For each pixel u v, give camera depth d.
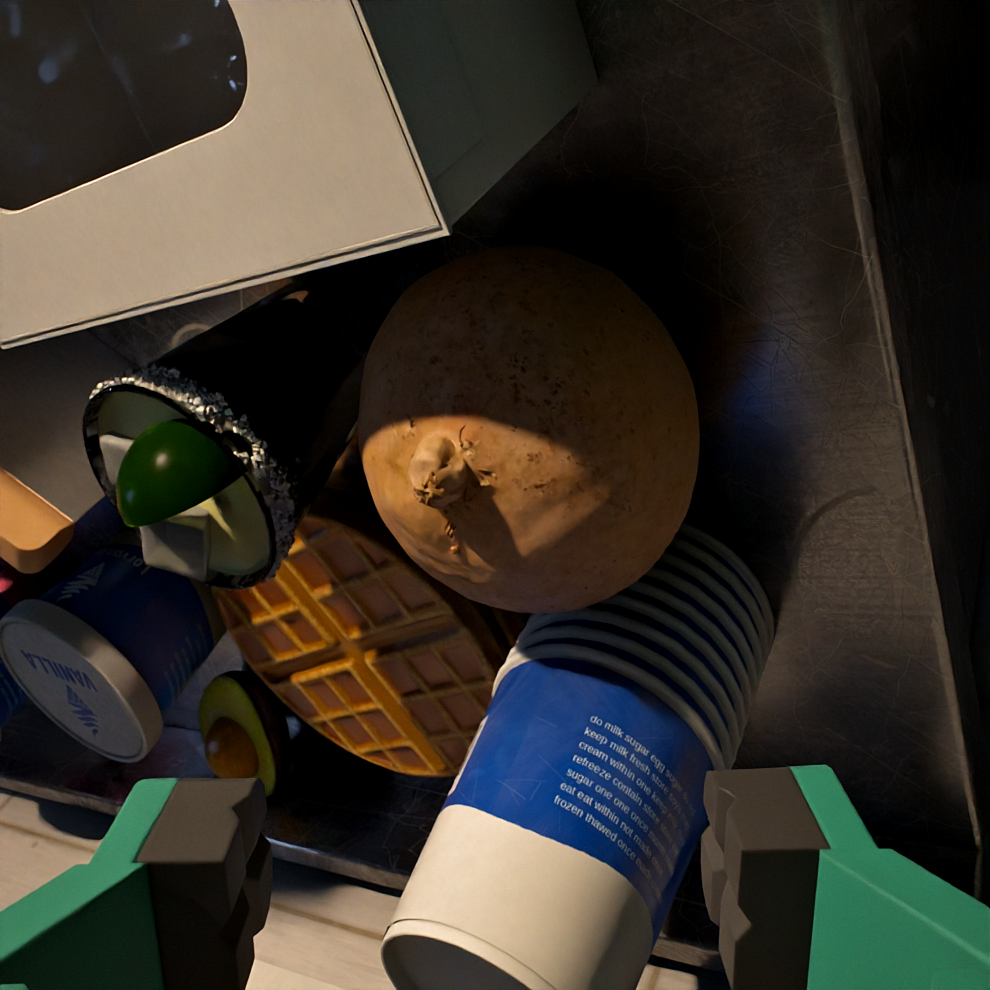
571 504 0.278
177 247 0.268
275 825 0.596
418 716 0.485
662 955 0.443
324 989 0.525
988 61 0.675
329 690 0.512
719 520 0.371
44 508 0.418
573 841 0.290
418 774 0.517
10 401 0.450
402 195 0.223
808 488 0.344
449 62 0.226
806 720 0.412
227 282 0.267
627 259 0.324
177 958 0.103
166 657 0.490
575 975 0.272
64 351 0.476
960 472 0.513
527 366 0.272
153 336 0.467
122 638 0.474
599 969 0.277
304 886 0.591
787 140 0.278
